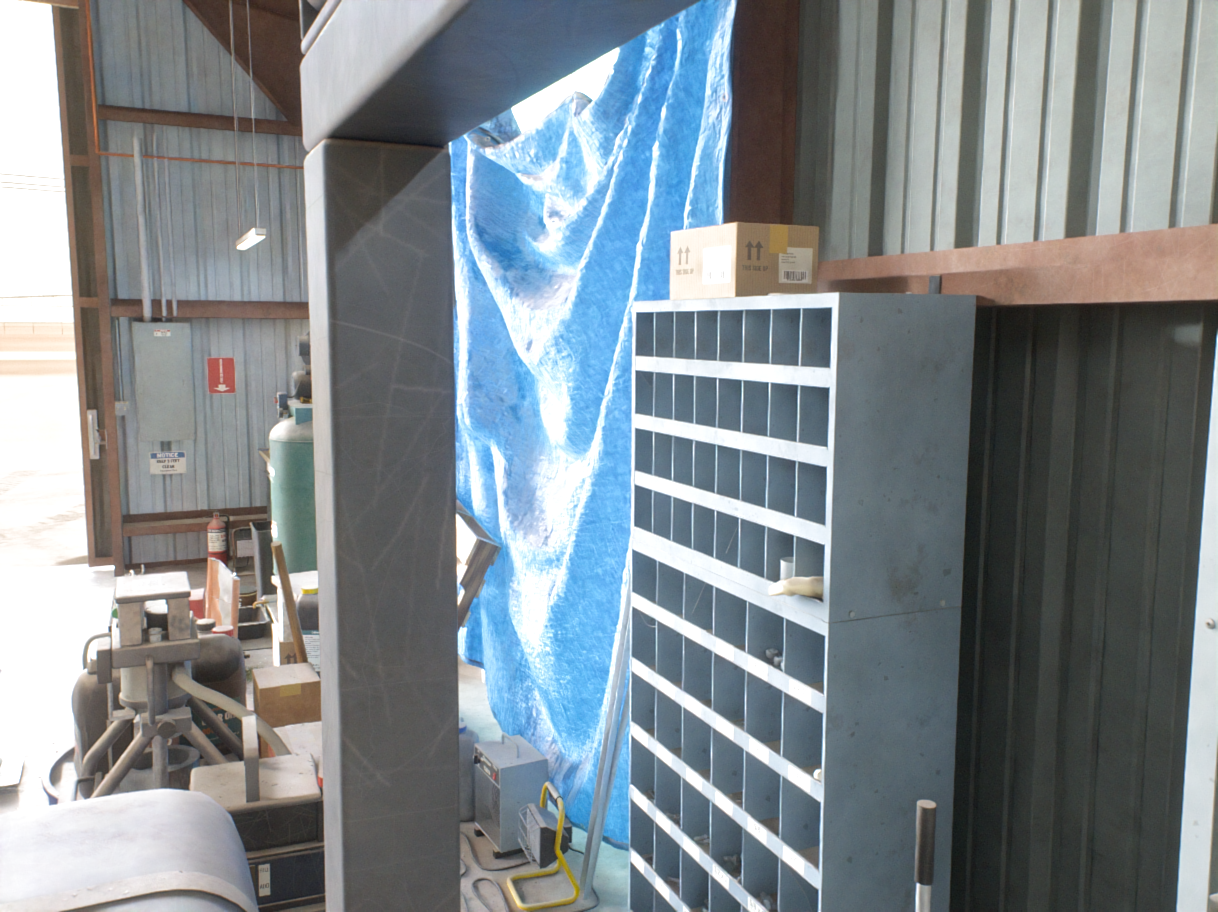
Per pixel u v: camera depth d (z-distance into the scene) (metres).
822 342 2.039
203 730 2.402
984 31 2.300
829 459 1.947
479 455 4.850
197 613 5.876
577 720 3.946
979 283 2.026
